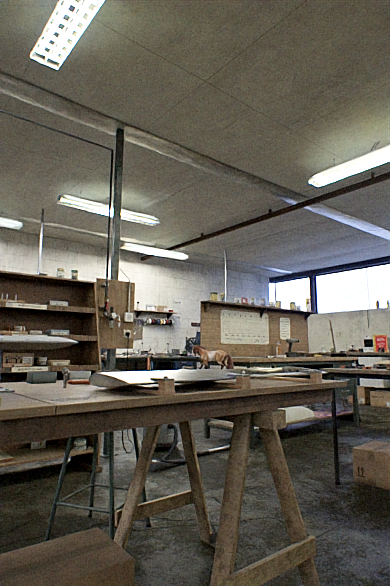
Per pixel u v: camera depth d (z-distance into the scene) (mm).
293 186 5482
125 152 4548
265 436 1481
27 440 871
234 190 5601
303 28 2796
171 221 6879
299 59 3085
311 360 4478
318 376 1528
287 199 5916
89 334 3461
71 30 2567
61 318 3466
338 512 2287
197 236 7835
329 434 4460
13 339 999
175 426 3643
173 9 2635
